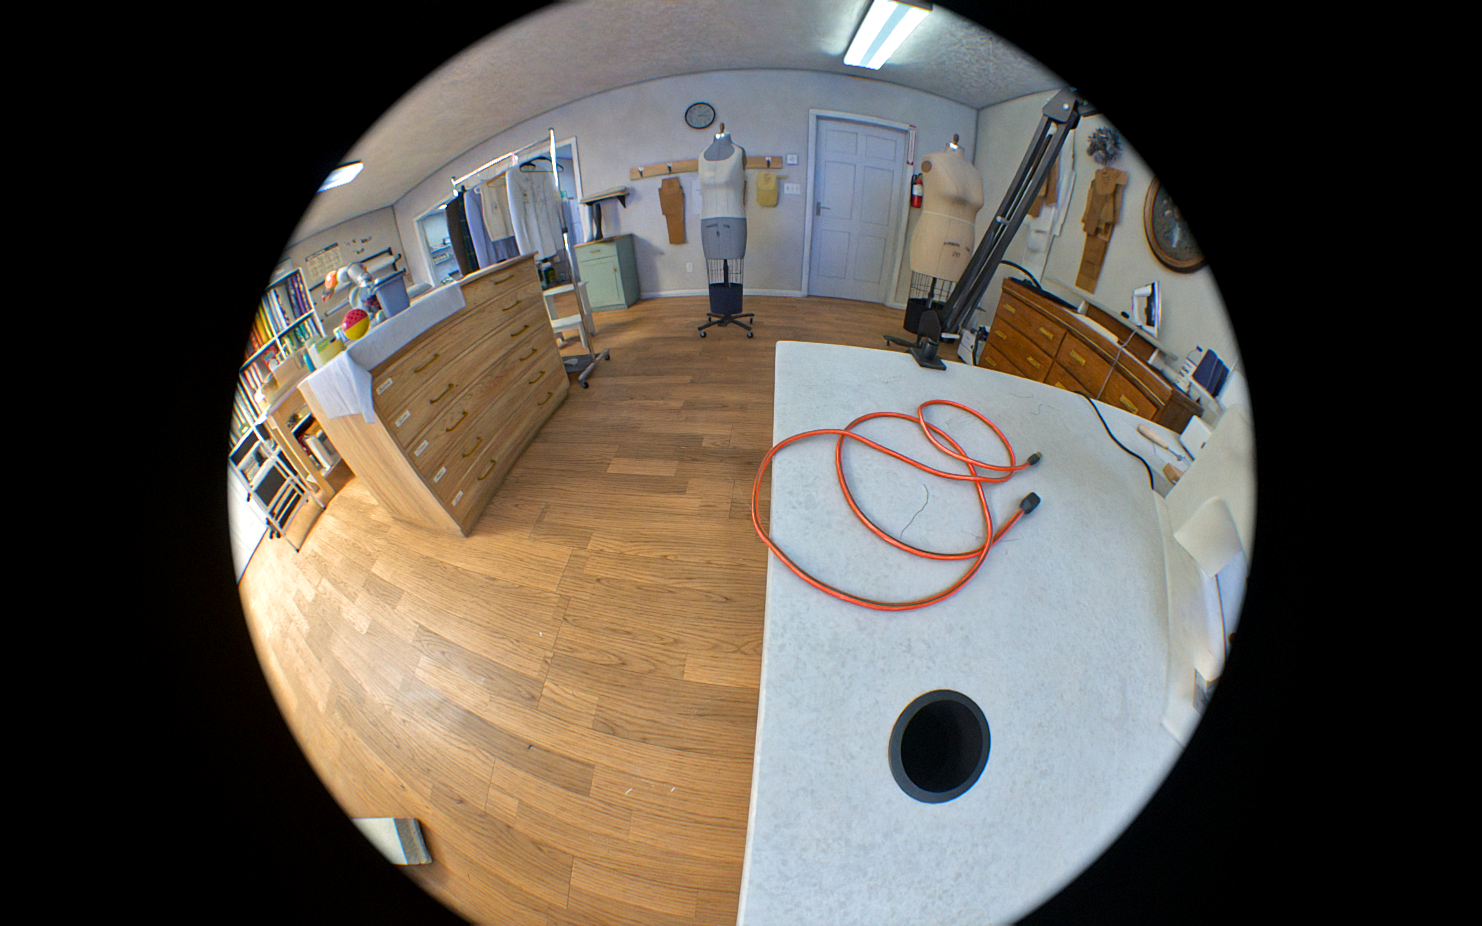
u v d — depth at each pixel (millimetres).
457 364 929
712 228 1806
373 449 729
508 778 527
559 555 1061
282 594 634
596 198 2349
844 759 133
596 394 1825
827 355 455
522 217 1132
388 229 2003
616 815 515
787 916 69
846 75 1404
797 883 84
